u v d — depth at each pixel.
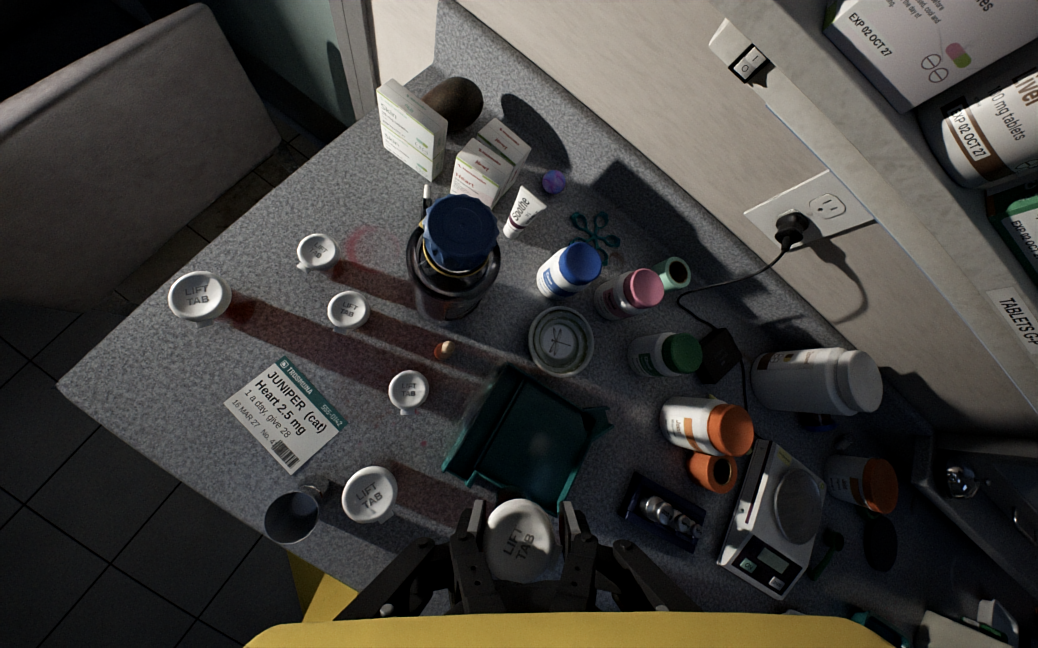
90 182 0.591
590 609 0.114
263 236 0.379
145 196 0.706
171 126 0.668
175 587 0.865
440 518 0.364
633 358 0.470
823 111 0.156
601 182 0.521
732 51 0.171
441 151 0.416
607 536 0.415
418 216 0.443
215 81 0.696
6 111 0.456
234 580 0.914
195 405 0.321
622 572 0.144
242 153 0.878
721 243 0.482
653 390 0.488
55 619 0.762
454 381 0.406
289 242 0.386
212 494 0.307
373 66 0.624
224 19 0.966
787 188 0.385
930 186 0.152
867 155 0.159
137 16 1.092
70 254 0.630
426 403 0.390
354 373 0.375
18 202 0.506
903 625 0.535
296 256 0.385
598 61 0.394
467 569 0.127
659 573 0.132
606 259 0.508
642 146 0.454
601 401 0.458
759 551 0.435
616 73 0.394
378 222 0.425
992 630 0.547
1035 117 0.119
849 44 0.141
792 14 0.137
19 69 0.648
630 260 0.533
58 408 0.879
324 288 0.386
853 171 0.181
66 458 0.858
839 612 0.497
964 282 0.187
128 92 0.564
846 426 0.602
